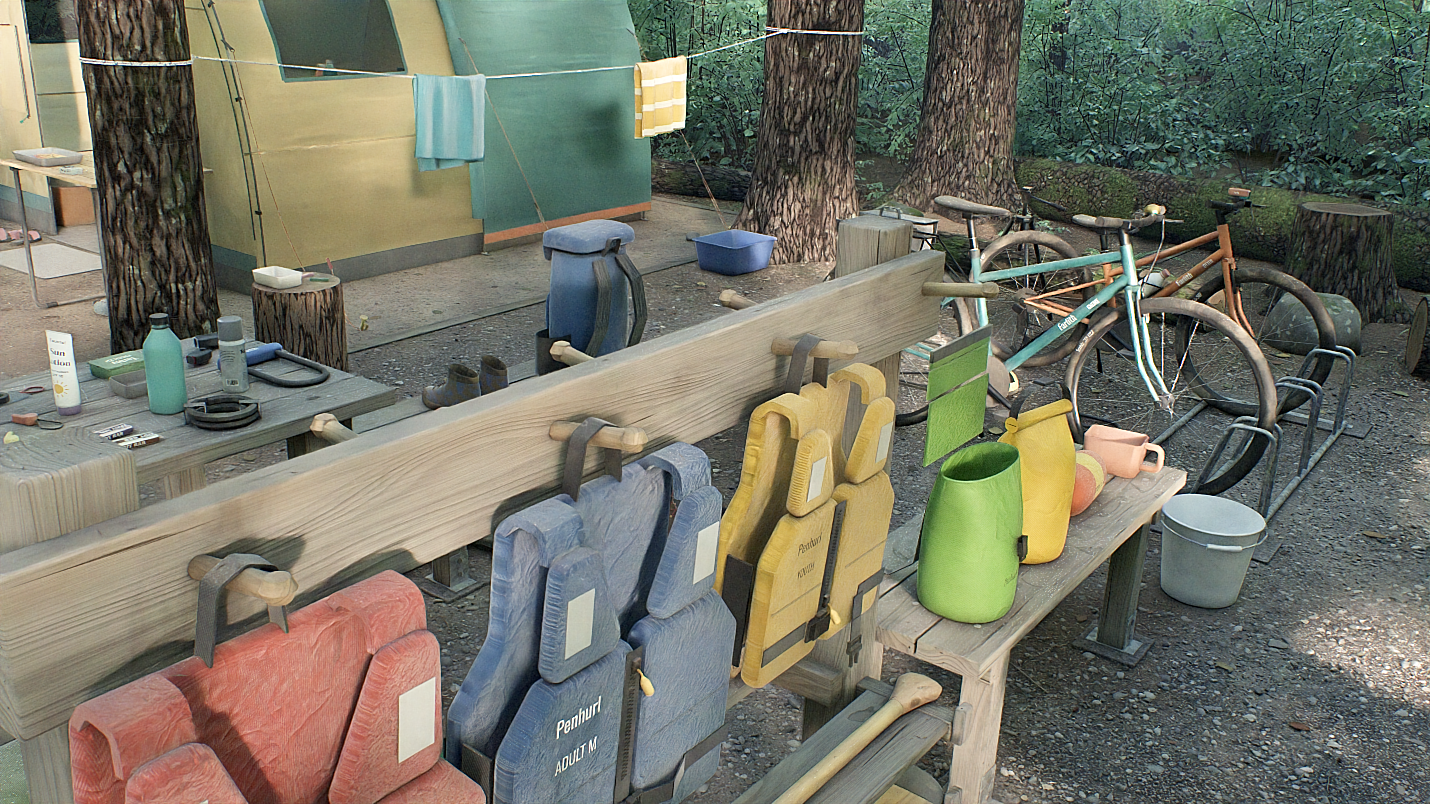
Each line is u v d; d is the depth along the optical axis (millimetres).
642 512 1408
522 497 1330
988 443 2585
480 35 7071
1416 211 7306
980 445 2578
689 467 1375
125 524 986
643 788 1449
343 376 2816
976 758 2617
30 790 1083
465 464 1249
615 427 1296
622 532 1388
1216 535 3464
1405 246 7241
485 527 1295
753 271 7142
